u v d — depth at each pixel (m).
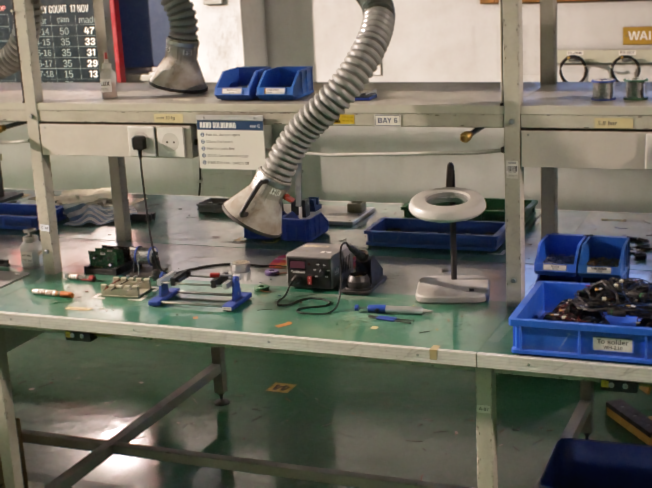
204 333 3.020
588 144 2.891
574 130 2.908
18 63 3.723
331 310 3.100
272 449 4.243
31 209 4.341
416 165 6.031
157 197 4.586
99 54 3.808
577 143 2.901
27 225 4.163
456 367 2.851
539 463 4.023
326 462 4.117
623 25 5.480
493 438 2.859
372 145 6.094
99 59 3.813
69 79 6.564
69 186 6.860
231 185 6.151
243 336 2.978
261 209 3.084
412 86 3.386
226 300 3.251
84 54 6.487
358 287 3.238
